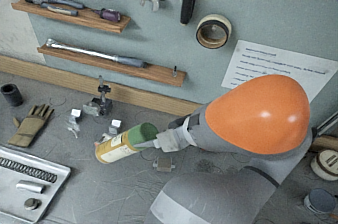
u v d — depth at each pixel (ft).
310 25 2.373
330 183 3.442
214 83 3.222
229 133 1.370
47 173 3.127
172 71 3.173
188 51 2.942
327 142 3.562
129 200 3.065
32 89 4.006
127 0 2.638
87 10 2.784
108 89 3.490
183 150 3.560
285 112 1.180
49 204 2.912
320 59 2.608
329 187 3.404
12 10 3.281
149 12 2.681
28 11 2.709
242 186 1.339
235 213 1.184
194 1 2.470
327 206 3.052
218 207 1.169
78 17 2.687
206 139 1.540
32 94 3.944
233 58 2.860
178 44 2.902
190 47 2.893
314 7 2.244
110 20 2.654
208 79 3.196
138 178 3.247
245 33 2.595
